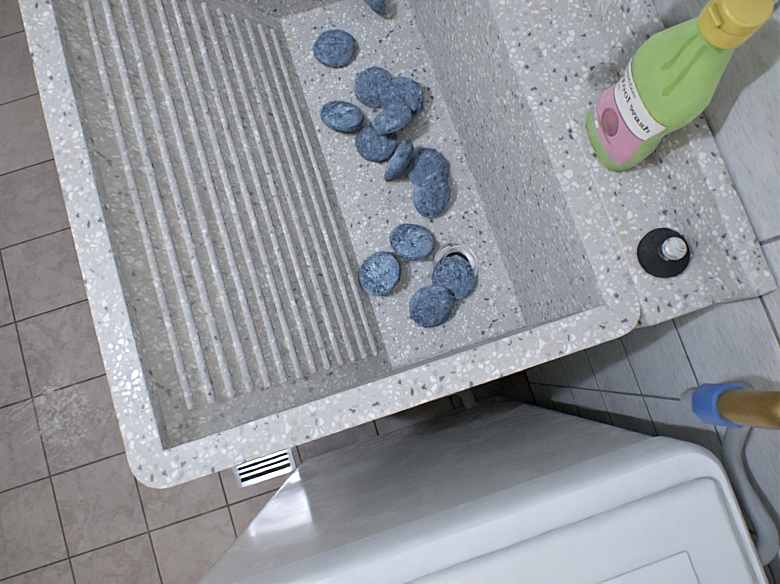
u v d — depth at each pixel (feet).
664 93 1.260
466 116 2.396
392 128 2.429
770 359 1.543
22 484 4.217
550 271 1.977
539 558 1.422
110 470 4.241
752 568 1.491
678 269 1.580
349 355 2.283
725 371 1.771
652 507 1.447
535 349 1.577
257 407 1.858
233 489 4.230
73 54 1.776
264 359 1.935
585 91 1.699
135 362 1.559
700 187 1.493
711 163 1.462
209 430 1.696
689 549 1.429
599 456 1.694
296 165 2.444
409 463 2.653
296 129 2.531
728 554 1.428
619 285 1.608
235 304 1.934
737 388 1.144
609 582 1.402
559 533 1.447
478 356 1.572
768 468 1.703
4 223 4.533
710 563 1.424
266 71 2.508
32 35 1.711
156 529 4.178
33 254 4.495
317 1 2.689
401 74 2.691
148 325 1.661
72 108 1.675
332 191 2.579
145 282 1.701
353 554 1.534
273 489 4.234
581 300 1.778
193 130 2.048
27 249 4.501
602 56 1.718
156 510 4.200
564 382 3.475
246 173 2.192
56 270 4.477
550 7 1.742
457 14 2.081
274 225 2.213
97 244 1.610
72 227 1.617
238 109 2.266
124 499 4.209
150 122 1.920
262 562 1.780
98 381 4.344
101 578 4.119
